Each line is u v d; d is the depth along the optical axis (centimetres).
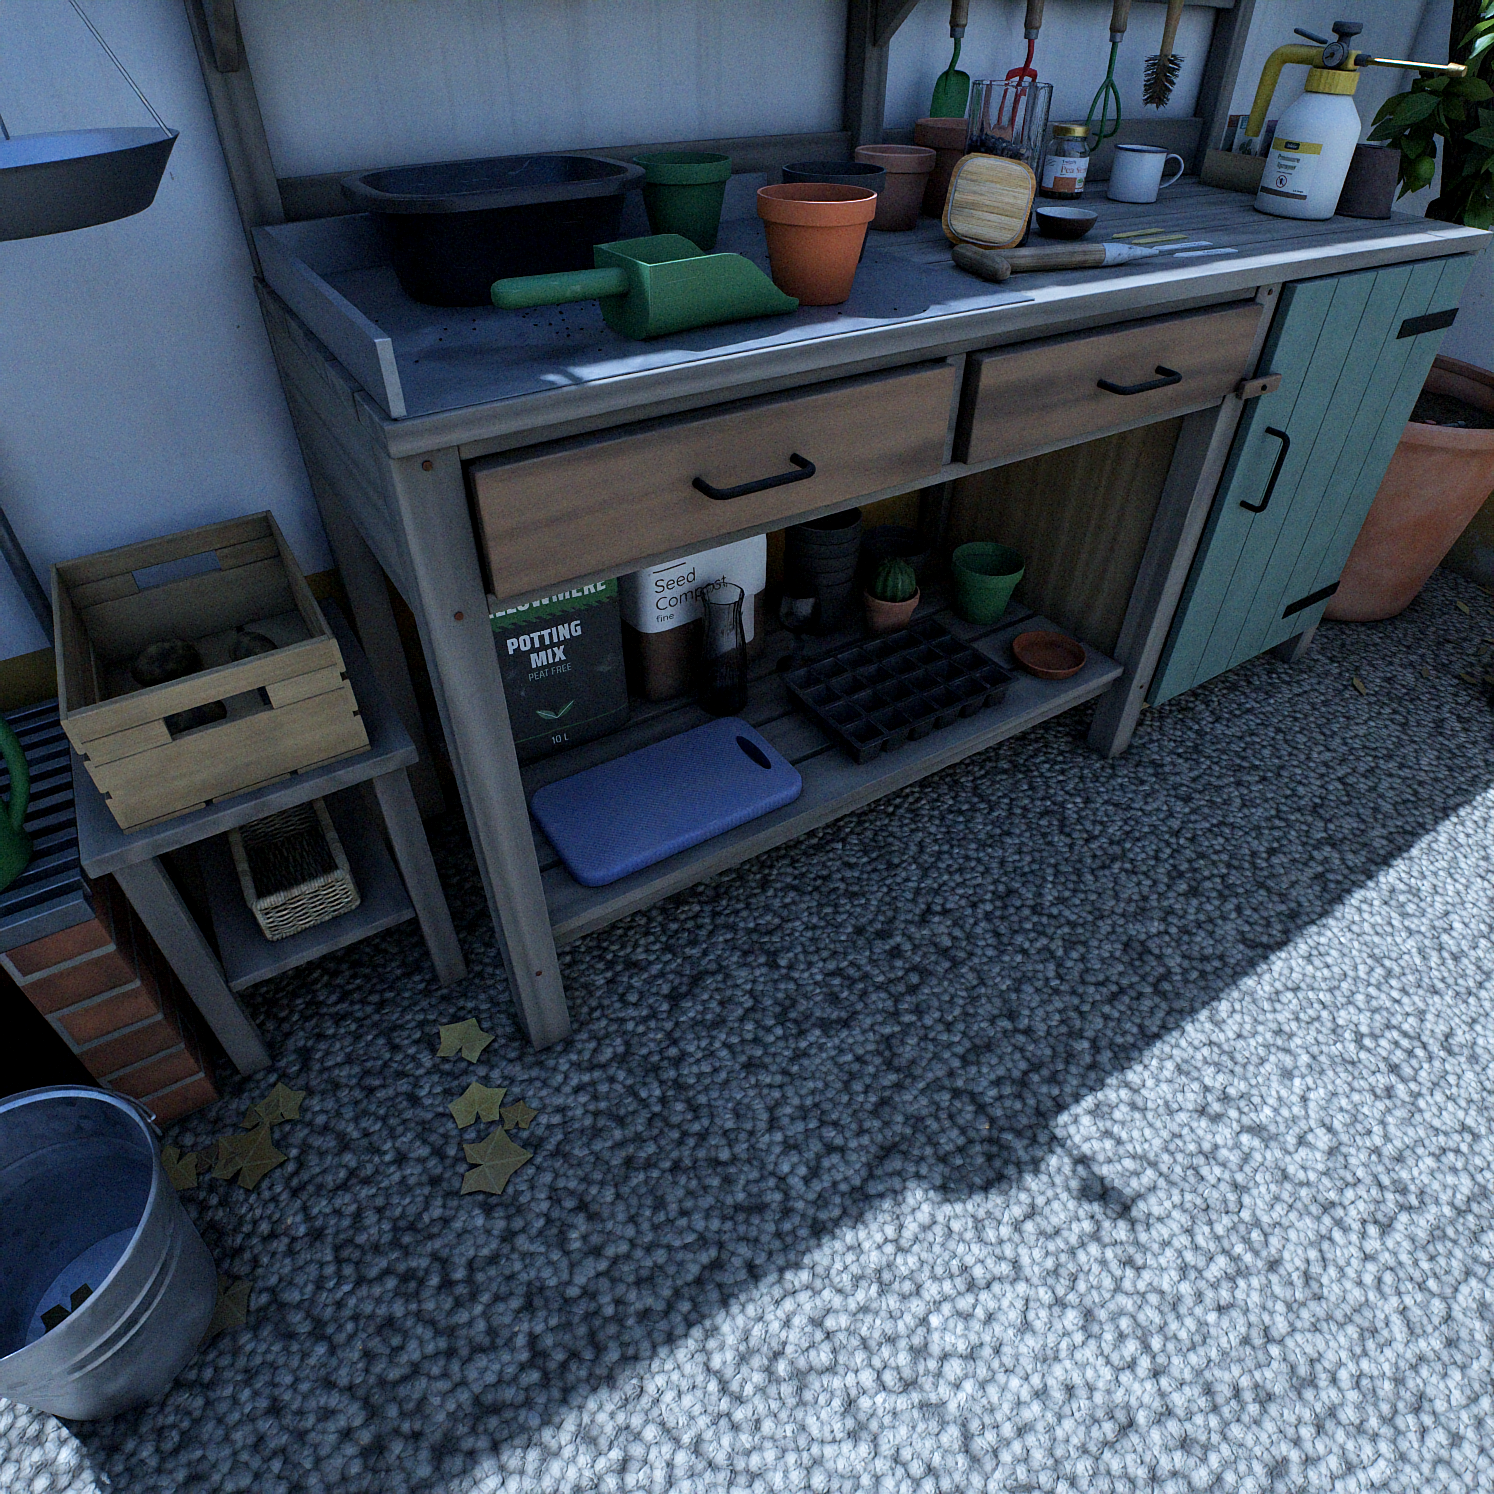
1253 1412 91.2
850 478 95.6
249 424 116.2
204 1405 91.0
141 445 110.7
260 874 124.9
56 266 96.4
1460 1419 89.7
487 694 88.0
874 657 152.7
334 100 102.0
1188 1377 93.9
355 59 100.9
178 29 91.0
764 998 131.1
